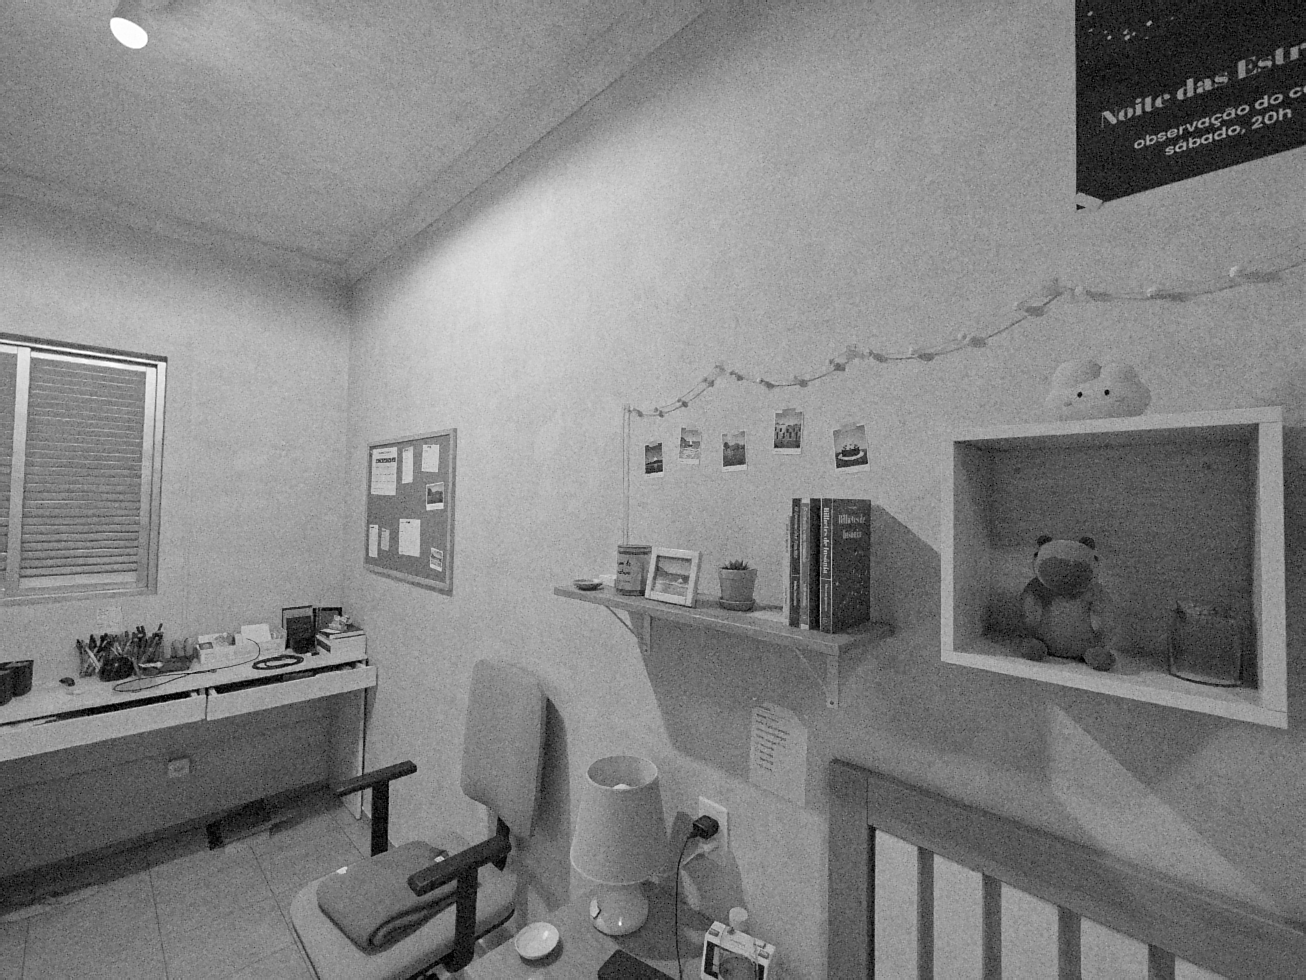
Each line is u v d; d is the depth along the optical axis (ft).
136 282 7.826
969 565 2.511
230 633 8.347
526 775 4.983
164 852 7.657
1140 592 2.368
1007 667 2.201
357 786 5.256
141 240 7.867
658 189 4.513
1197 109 2.306
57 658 7.254
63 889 6.910
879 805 2.999
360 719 8.535
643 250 4.612
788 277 3.640
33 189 7.098
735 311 3.930
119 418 7.966
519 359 5.887
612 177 4.922
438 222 7.397
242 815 8.548
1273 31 2.163
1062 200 2.620
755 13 3.897
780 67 3.738
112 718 6.341
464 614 6.535
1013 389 2.733
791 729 3.510
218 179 6.996
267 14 4.580
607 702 4.732
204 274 8.361
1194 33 2.320
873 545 3.189
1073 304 2.577
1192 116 2.316
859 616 3.068
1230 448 2.196
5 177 6.903
